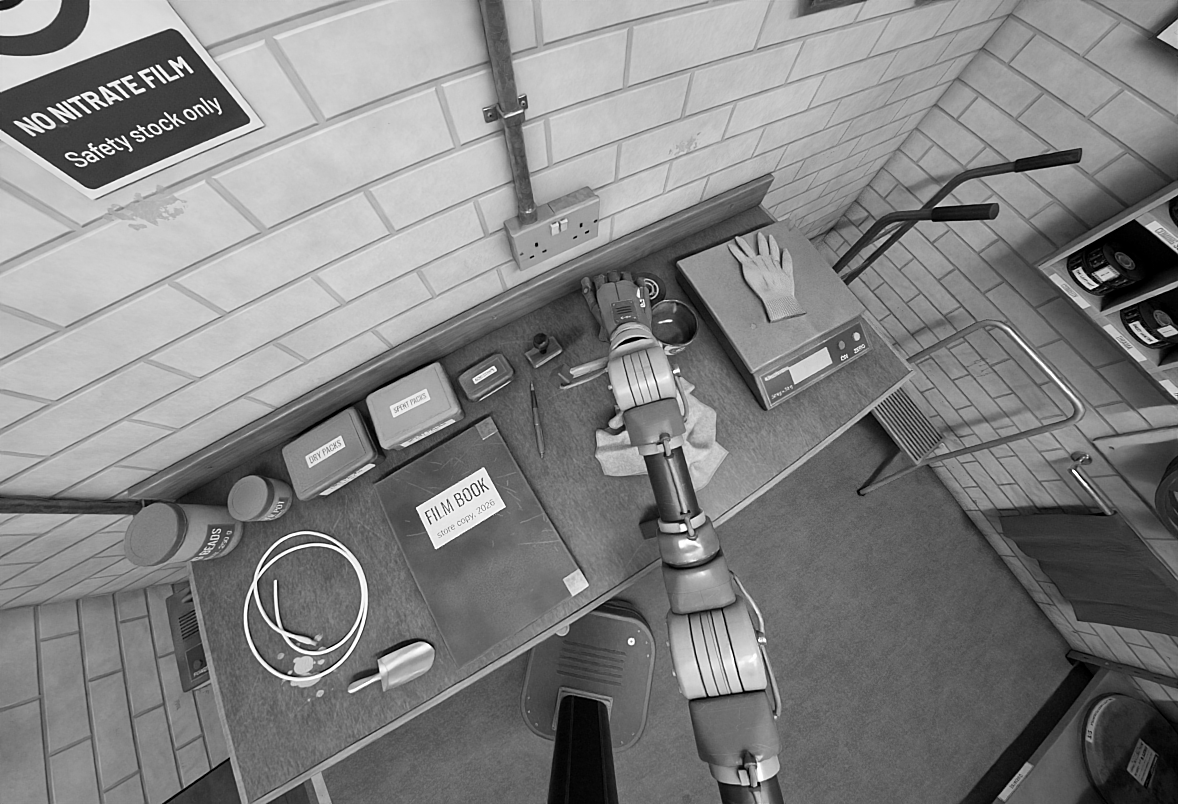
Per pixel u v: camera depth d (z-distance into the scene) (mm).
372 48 278
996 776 1110
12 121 194
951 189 901
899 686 1222
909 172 1084
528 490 599
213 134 262
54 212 242
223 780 1078
